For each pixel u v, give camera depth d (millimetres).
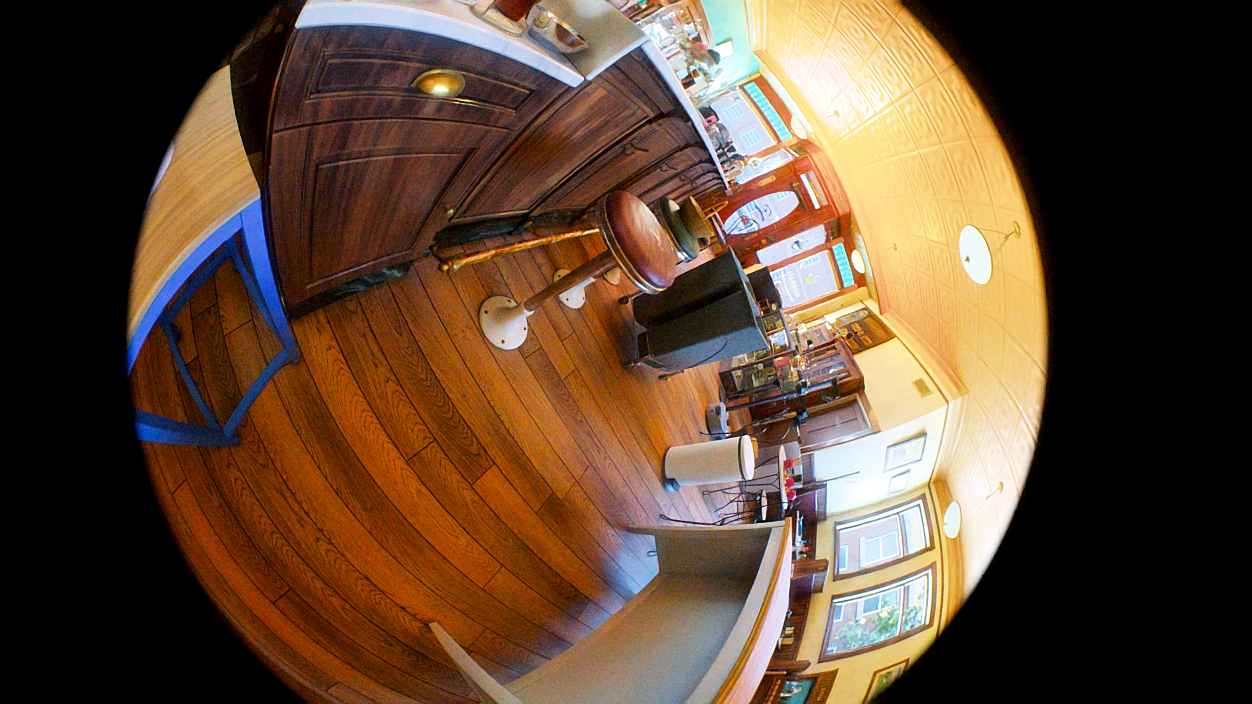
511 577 834
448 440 892
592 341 1681
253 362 428
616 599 1133
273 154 150
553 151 825
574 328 1596
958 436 1263
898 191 1941
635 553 1367
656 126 897
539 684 441
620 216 665
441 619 561
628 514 1438
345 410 651
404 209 551
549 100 523
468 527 815
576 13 317
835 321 5264
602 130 817
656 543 1247
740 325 1358
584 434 1398
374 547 547
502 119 446
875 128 1642
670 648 579
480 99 363
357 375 715
